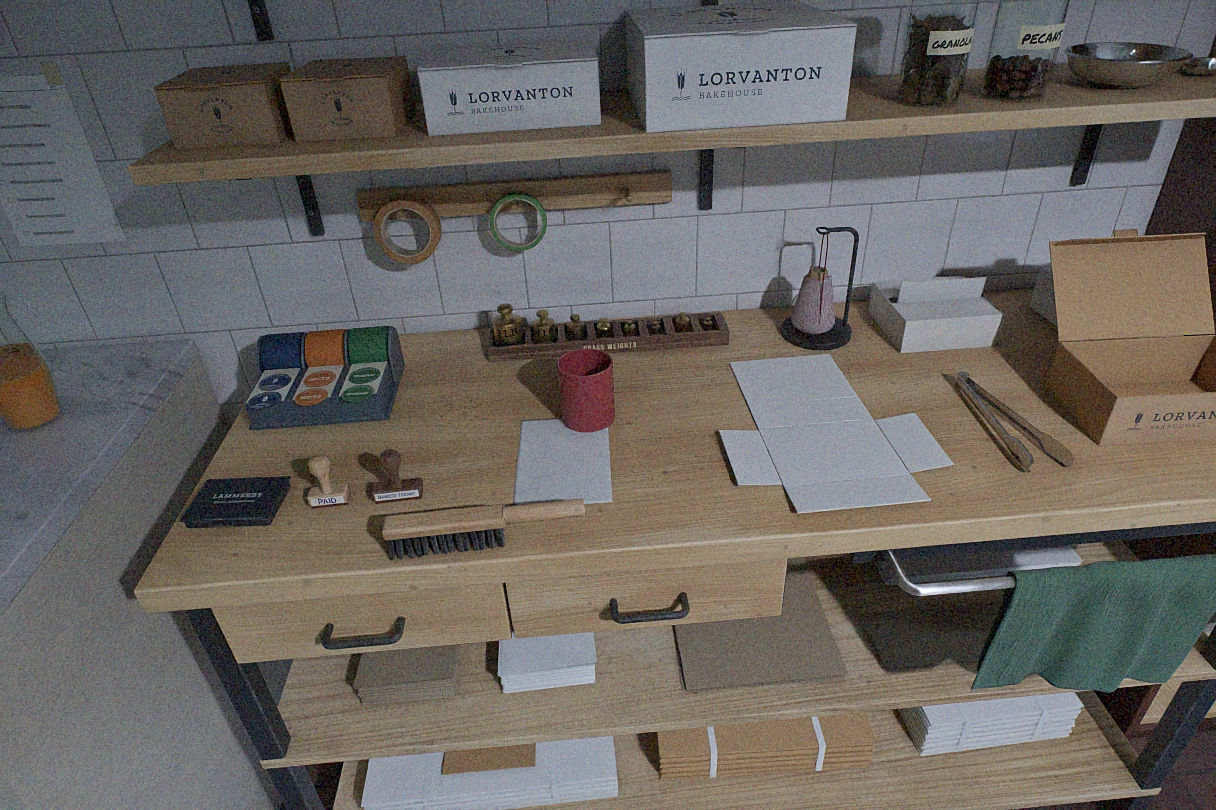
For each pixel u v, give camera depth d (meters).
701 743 1.411
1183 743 1.309
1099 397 1.034
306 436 1.139
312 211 1.256
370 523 0.971
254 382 1.441
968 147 1.297
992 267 1.426
